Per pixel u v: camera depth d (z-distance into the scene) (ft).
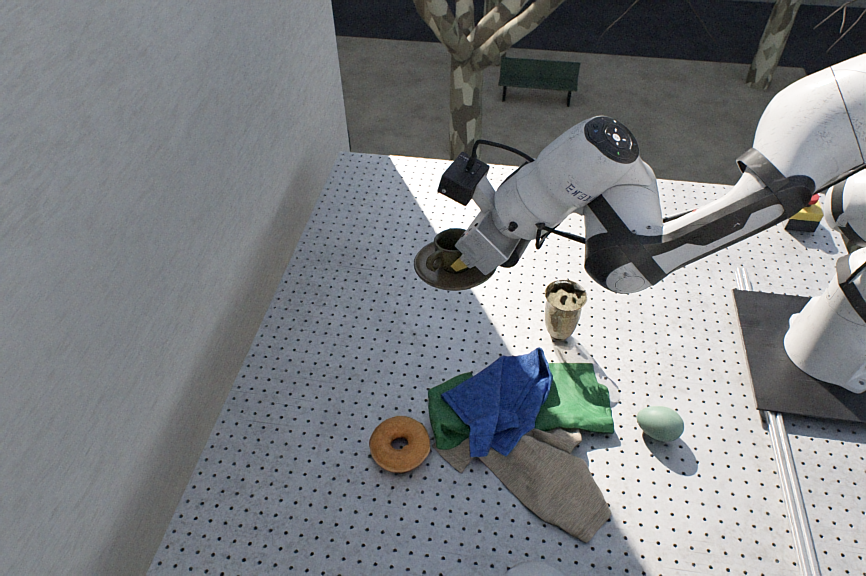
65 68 2.736
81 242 2.962
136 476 3.645
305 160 5.795
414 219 5.023
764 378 3.856
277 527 3.346
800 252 4.727
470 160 2.826
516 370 3.974
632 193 2.575
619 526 3.333
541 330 4.264
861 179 3.137
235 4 4.159
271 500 3.448
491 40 28.242
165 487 3.984
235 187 4.464
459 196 2.822
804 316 3.924
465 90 31.347
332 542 3.289
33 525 2.864
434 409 3.745
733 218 2.310
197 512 3.406
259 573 3.187
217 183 4.198
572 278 4.566
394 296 4.462
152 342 3.649
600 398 3.856
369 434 3.718
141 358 3.558
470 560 3.221
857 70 2.142
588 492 3.414
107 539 3.437
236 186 4.478
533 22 25.877
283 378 3.995
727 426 3.732
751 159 2.292
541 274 4.596
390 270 4.638
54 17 2.641
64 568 3.110
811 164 2.214
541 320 4.317
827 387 3.808
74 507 3.132
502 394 3.848
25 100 2.541
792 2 45.500
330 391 3.925
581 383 3.919
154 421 3.768
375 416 3.800
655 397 3.873
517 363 4.010
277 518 3.379
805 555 3.156
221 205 4.289
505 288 4.505
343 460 3.606
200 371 4.265
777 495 3.441
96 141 2.984
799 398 3.757
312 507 3.419
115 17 3.015
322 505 3.426
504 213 2.742
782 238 4.833
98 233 3.074
